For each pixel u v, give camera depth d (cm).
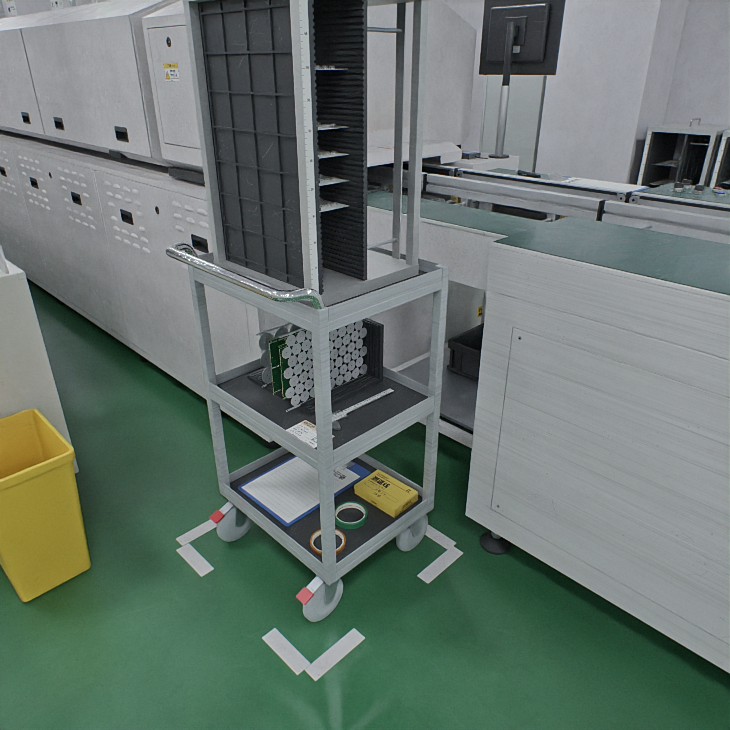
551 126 333.2
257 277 125.8
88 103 224.1
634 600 135.3
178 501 189.4
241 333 192.9
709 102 305.3
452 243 159.2
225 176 126.0
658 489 122.2
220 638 144.1
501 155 251.5
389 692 131.7
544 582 159.7
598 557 138.8
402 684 133.4
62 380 262.1
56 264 310.7
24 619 149.0
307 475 172.9
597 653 140.4
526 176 223.5
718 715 127.0
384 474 169.1
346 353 157.7
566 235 136.4
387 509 157.9
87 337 303.6
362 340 153.2
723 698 130.4
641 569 131.4
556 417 134.7
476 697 130.6
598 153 319.4
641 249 126.0
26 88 265.2
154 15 178.2
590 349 123.0
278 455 181.7
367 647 141.9
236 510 167.8
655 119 314.9
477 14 448.6
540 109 337.9
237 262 133.7
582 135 322.5
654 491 123.0
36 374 168.0
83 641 143.3
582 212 176.3
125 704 129.2
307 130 101.1
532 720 126.0
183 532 176.8
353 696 130.8
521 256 127.7
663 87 309.2
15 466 164.9
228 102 116.1
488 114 361.0
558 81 322.4
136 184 213.1
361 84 106.9
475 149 487.2
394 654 140.2
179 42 171.4
